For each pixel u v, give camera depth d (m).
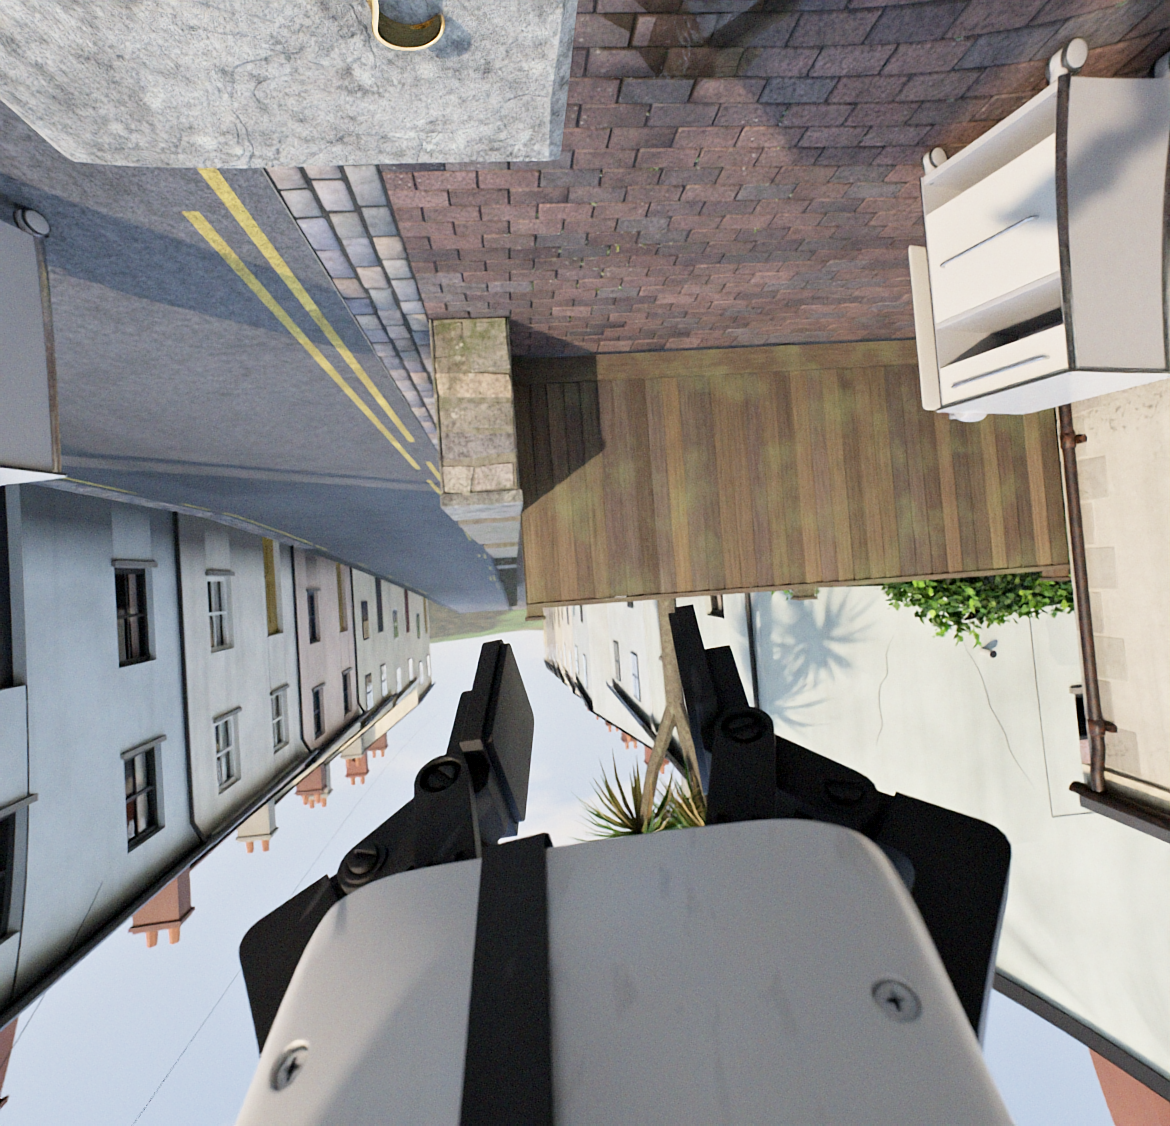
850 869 0.101
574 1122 0.079
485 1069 0.084
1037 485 4.333
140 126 0.530
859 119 2.079
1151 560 3.793
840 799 0.125
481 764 0.155
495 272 2.944
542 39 0.471
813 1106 0.076
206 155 0.565
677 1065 0.081
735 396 4.173
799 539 4.180
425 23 0.448
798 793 0.130
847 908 0.096
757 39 1.733
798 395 4.209
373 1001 0.099
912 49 1.821
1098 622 4.145
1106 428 4.005
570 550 4.047
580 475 4.068
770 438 4.183
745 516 4.151
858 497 4.223
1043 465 4.338
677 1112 0.077
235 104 0.512
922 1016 0.083
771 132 2.113
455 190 2.311
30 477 2.249
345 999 0.100
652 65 1.795
